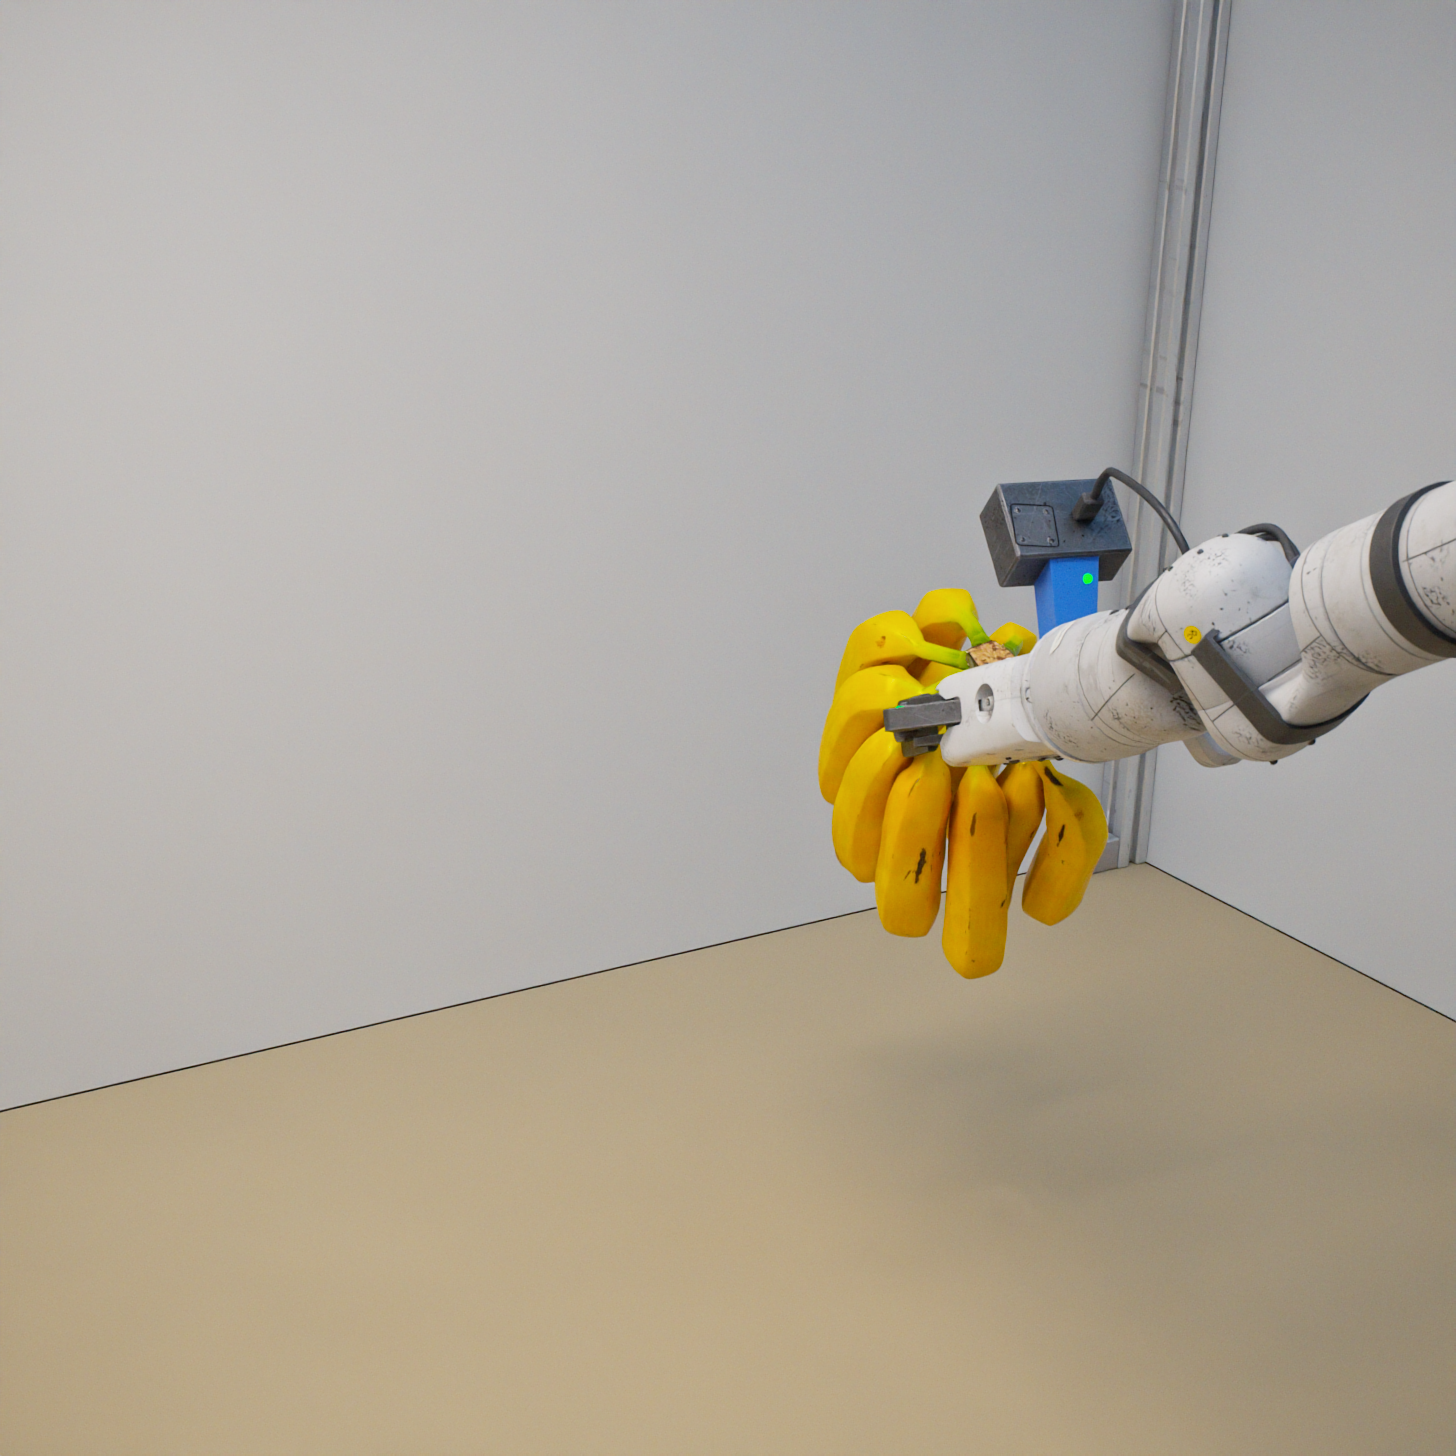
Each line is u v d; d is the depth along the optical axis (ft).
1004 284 7.564
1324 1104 7.024
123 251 6.248
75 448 6.321
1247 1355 5.996
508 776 7.180
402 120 6.509
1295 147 7.467
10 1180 6.413
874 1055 7.152
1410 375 7.273
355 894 7.041
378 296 6.605
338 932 7.047
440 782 7.078
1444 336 7.168
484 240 6.709
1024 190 7.509
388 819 7.029
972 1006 7.426
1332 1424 5.781
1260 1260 6.344
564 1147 6.661
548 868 7.327
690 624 7.342
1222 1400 5.841
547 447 6.963
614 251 6.904
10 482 6.264
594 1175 6.551
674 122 6.889
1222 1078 7.124
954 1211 6.477
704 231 7.023
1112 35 7.515
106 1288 6.031
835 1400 5.779
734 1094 6.933
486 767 7.138
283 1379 5.758
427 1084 6.909
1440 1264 6.364
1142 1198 6.568
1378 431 7.385
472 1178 6.514
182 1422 5.609
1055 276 7.647
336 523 6.718
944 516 7.683
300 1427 5.612
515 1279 6.135
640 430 7.091
